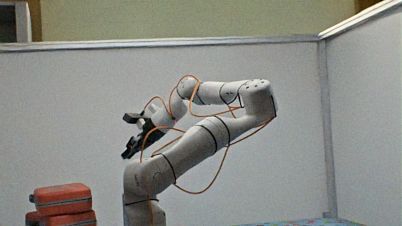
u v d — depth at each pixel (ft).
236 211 9.534
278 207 9.646
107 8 11.595
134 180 5.148
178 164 5.272
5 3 9.907
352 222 9.057
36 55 9.166
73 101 9.218
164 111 6.847
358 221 8.935
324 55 9.799
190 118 9.493
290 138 9.737
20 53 9.129
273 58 9.761
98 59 9.312
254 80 6.014
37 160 9.088
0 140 9.017
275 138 9.697
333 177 9.716
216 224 9.472
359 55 8.635
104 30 11.557
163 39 9.390
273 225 9.228
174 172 5.239
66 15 11.438
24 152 9.064
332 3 12.501
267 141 9.673
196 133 5.461
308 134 9.789
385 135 7.998
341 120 9.353
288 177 9.698
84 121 9.229
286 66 9.789
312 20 12.390
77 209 7.181
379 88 8.097
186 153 5.333
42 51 9.183
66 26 11.422
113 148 9.278
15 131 9.059
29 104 9.112
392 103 7.774
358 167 8.846
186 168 5.340
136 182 5.127
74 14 11.468
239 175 9.572
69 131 9.185
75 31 11.450
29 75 9.134
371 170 8.444
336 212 9.693
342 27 8.904
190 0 11.920
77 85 9.240
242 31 12.088
